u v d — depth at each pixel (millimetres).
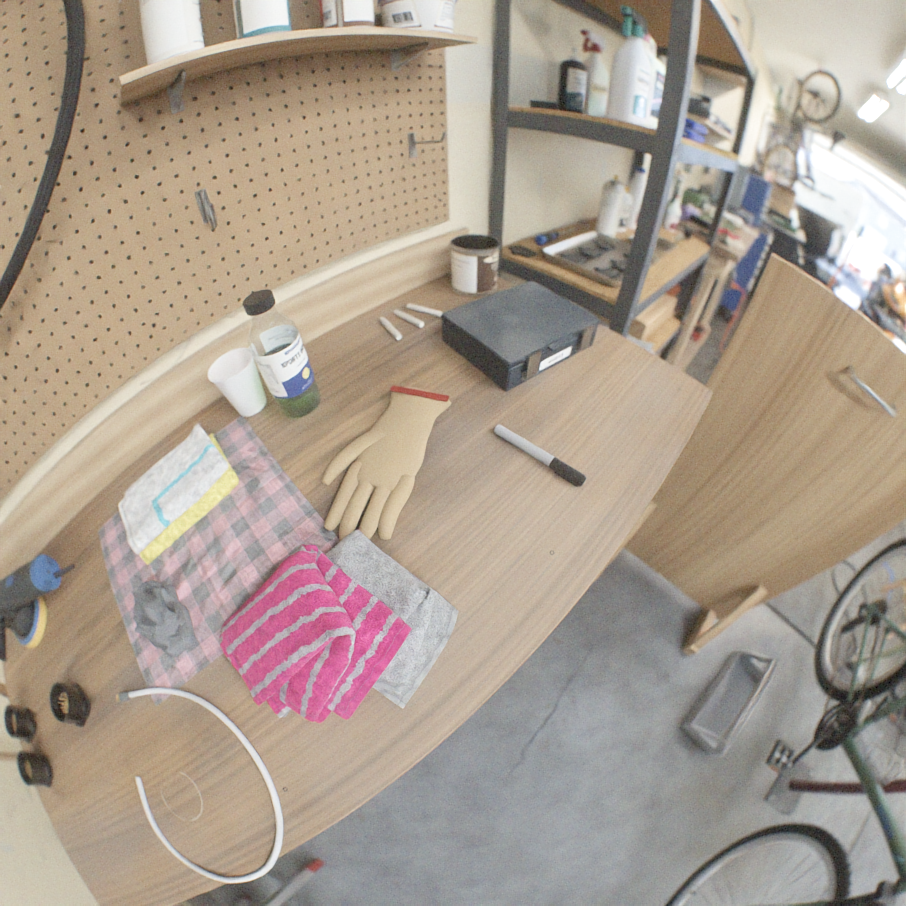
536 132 683
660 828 653
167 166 273
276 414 539
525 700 995
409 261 701
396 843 693
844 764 552
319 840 674
